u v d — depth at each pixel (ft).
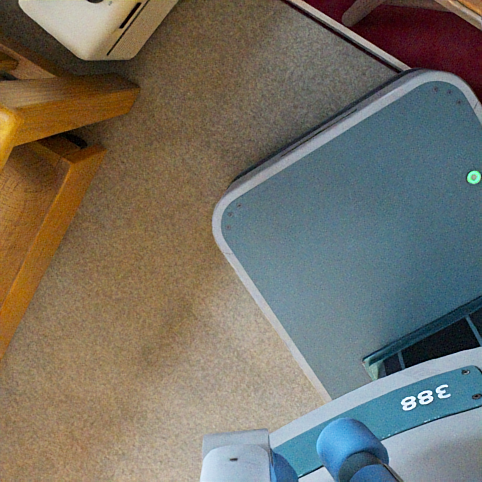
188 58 3.850
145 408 4.567
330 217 3.181
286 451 1.130
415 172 3.071
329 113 3.847
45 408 4.667
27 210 2.868
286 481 0.773
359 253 3.215
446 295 3.225
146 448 4.663
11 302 3.574
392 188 3.106
